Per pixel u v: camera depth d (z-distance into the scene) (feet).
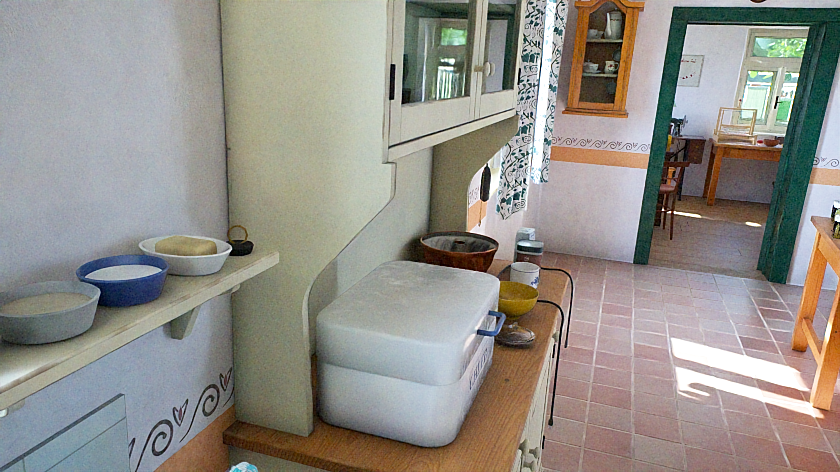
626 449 8.547
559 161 16.797
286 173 3.219
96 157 2.518
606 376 10.531
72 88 2.372
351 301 3.883
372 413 3.596
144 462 3.044
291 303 3.407
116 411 2.779
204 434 3.479
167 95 2.852
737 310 13.836
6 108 2.139
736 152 23.952
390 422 3.573
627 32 14.578
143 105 2.721
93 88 2.462
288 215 3.277
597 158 16.472
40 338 1.975
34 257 2.314
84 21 2.386
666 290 14.848
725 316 13.453
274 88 3.122
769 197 25.690
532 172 14.039
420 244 6.808
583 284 14.949
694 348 11.801
